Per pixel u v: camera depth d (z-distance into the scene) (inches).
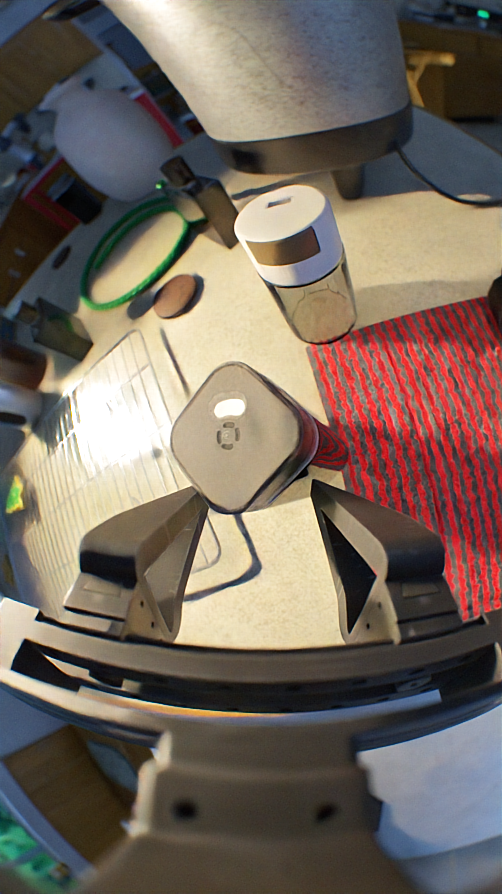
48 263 18.23
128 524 3.30
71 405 13.41
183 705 2.61
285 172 7.38
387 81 3.14
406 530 3.02
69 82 4.38
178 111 79.35
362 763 7.92
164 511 3.83
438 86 22.00
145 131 9.34
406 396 7.63
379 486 7.73
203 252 11.18
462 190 6.91
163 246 12.28
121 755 32.98
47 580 12.26
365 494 7.86
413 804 6.28
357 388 8.19
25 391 13.71
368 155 6.10
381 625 2.60
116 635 2.23
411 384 7.59
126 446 10.59
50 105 5.28
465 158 6.64
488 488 6.51
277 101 4.33
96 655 2.04
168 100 73.58
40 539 12.63
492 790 4.72
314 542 8.42
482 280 6.84
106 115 7.20
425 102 30.79
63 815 20.73
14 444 15.96
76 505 12.54
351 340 8.35
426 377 7.43
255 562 9.04
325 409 8.50
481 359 6.77
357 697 2.42
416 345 7.58
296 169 7.12
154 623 3.12
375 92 3.59
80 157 9.17
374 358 8.05
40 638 2.06
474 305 6.85
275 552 8.83
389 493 7.61
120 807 31.51
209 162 12.28
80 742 37.58
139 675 2.06
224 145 6.94
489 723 6.20
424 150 7.46
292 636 8.33
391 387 7.81
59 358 14.54
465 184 6.82
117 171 10.92
